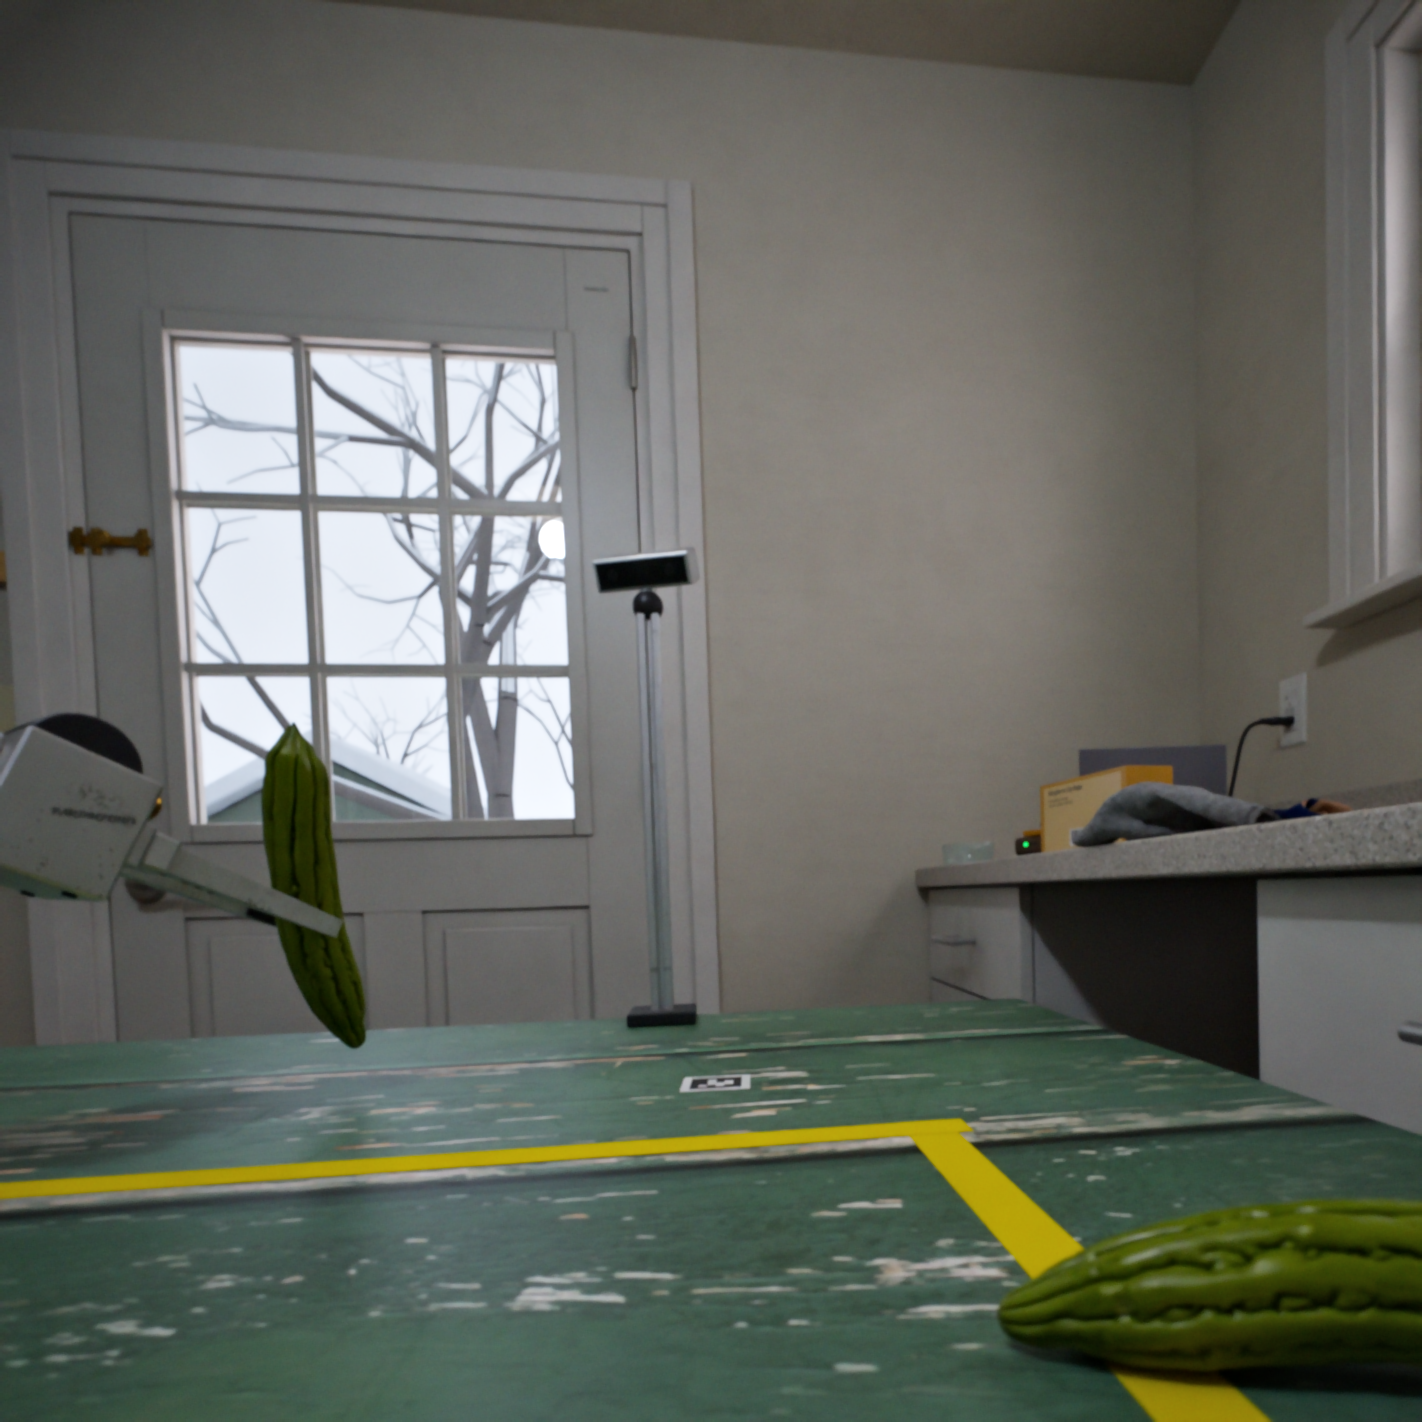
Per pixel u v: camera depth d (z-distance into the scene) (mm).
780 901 1723
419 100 1590
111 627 1547
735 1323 240
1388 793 1302
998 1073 552
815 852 1729
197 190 1534
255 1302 261
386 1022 1630
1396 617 1302
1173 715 1824
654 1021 797
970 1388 206
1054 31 1665
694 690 1669
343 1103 523
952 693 1758
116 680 1551
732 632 1695
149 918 1569
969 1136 414
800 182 1688
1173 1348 201
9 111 1501
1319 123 1429
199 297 1551
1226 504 1714
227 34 1544
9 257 1490
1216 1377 207
